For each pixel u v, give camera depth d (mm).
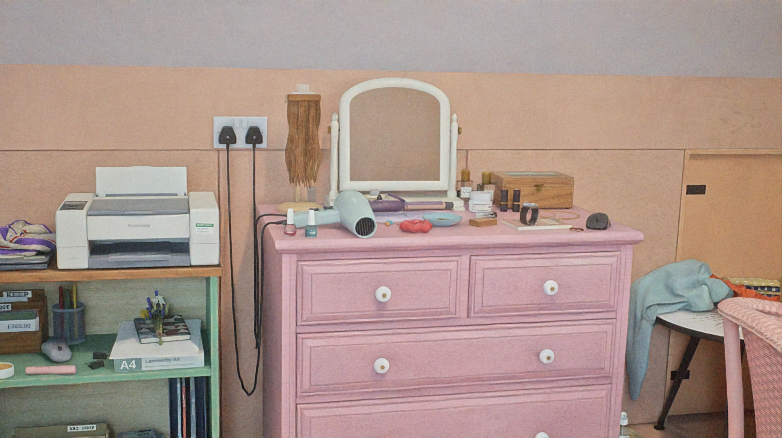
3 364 2242
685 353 2909
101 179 2420
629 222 2930
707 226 3032
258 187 2638
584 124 2833
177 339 2406
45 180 2502
